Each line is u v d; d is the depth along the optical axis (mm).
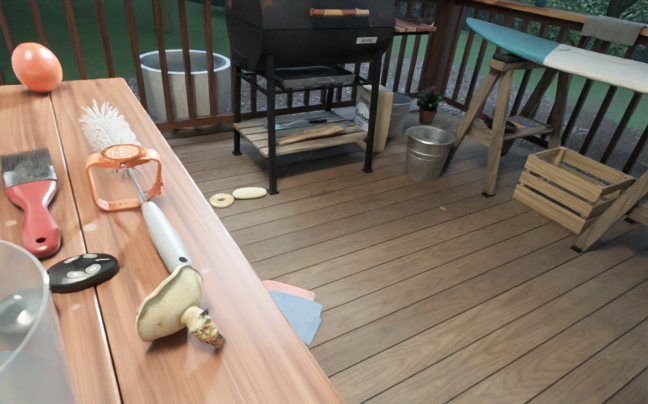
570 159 2343
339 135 2384
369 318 1529
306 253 1811
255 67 1932
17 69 689
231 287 377
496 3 2777
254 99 2720
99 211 457
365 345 1425
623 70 1808
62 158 549
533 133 2392
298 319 1465
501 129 2216
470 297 1665
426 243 1944
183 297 307
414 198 2286
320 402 291
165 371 301
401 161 2658
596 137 3321
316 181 2350
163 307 300
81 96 739
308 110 2974
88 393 283
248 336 333
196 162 2422
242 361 313
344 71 2300
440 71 3393
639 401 1329
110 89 781
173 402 282
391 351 1413
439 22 3220
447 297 1654
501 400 1291
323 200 2187
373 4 2001
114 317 338
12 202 448
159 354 313
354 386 1291
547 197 2388
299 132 2373
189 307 311
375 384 1302
